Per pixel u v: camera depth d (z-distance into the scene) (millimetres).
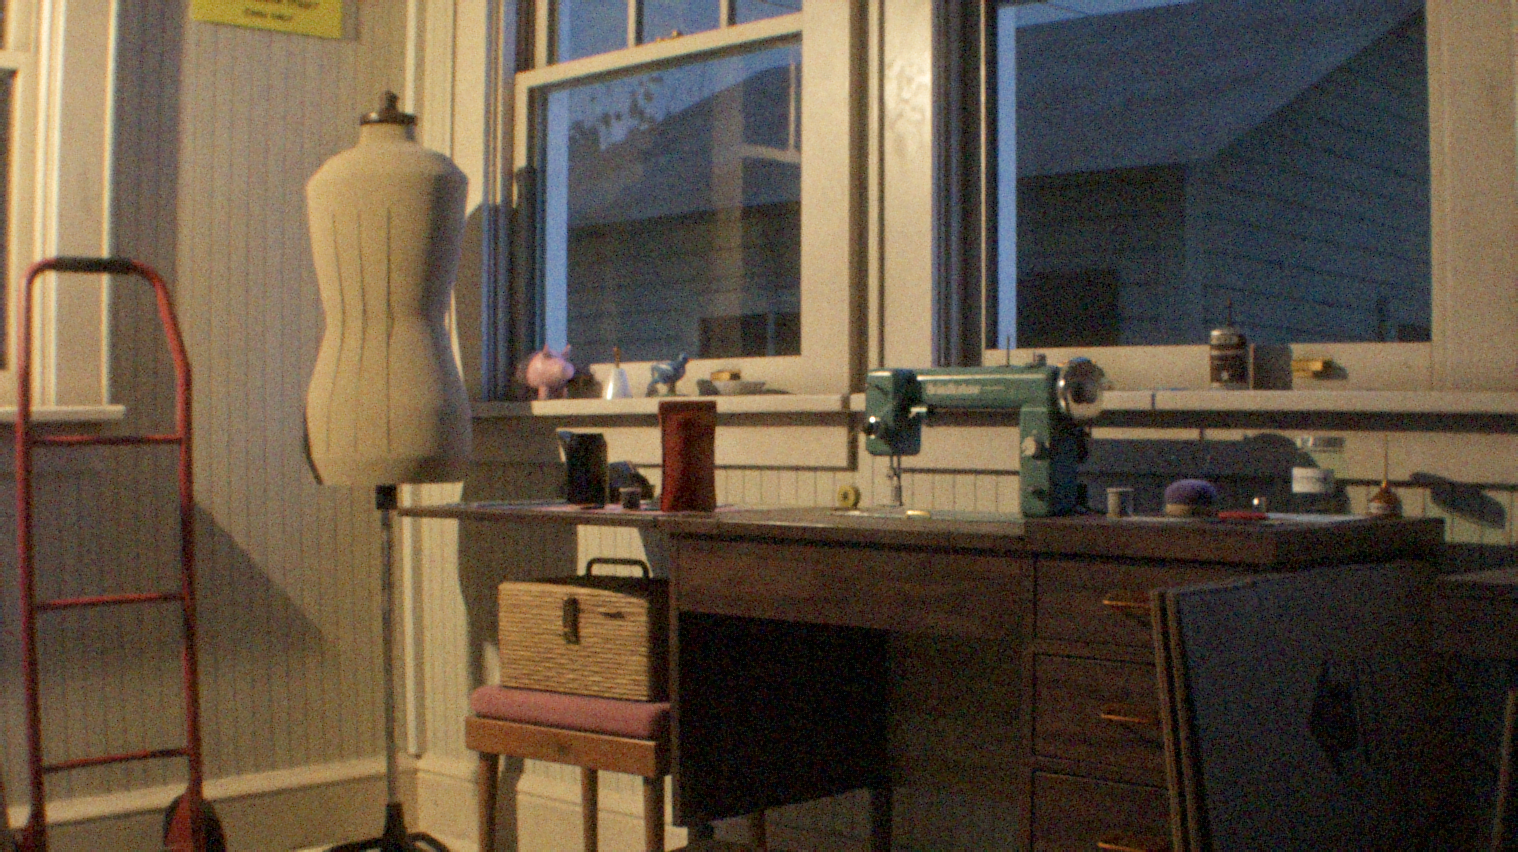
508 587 2971
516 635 2968
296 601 3668
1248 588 1882
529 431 3577
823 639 2850
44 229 3194
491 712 2983
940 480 2940
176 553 3450
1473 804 2378
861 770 2937
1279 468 2523
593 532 3495
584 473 2813
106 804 3347
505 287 3673
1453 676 2388
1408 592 2162
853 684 2909
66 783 3293
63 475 3255
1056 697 2199
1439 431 2360
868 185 2995
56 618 3262
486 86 3616
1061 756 2199
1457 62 2294
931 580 2311
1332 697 1974
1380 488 2320
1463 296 2320
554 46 3670
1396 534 2212
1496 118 2266
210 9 3394
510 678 2983
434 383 3341
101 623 3335
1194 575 2063
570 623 2895
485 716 2997
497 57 3624
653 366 3294
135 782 3406
